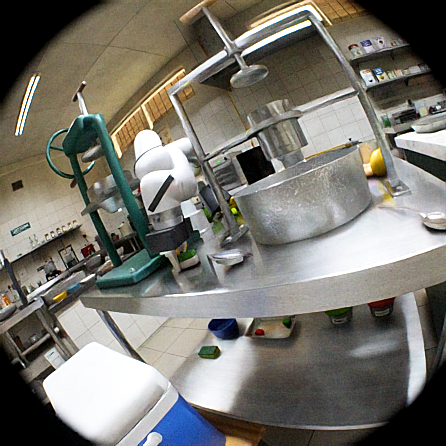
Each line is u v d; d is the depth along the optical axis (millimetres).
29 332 2246
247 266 381
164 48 2356
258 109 416
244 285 319
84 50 1568
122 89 2909
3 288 2095
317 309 265
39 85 1578
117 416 242
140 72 2696
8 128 1767
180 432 313
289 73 2193
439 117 493
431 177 324
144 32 1822
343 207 349
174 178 465
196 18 1924
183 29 2076
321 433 510
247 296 309
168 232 447
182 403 354
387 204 335
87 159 686
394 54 1467
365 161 620
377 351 588
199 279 417
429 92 1436
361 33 1543
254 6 1914
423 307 780
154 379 331
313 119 2305
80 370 389
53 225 3164
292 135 418
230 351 989
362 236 285
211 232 801
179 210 489
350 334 746
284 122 412
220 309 346
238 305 324
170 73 2846
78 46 1442
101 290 666
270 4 1821
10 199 2495
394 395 381
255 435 391
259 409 595
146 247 638
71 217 3499
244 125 2675
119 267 755
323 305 259
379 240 250
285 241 397
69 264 2958
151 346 1625
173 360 1358
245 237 555
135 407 275
